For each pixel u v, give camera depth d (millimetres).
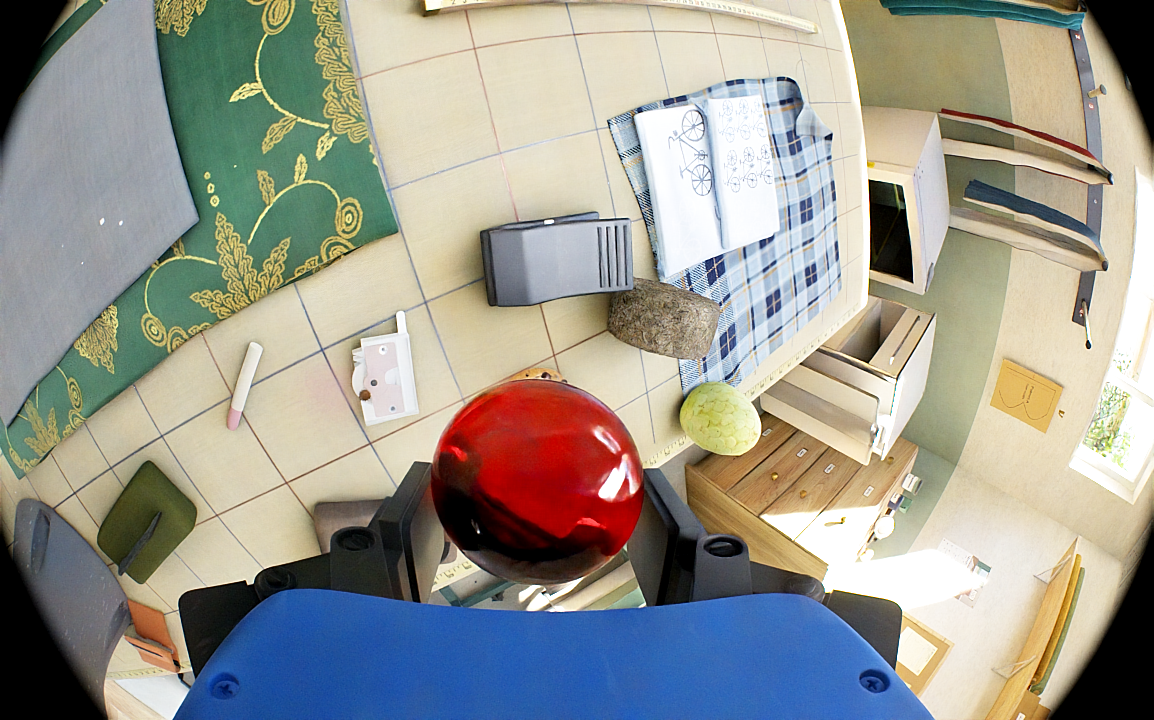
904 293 1978
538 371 440
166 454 264
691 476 2069
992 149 949
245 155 241
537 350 443
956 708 688
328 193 288
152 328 228
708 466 2011
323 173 281
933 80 1265
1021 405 1350
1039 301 1155
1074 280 910
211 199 234
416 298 366
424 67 304
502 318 413
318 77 249
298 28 223
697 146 449
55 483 163
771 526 1617
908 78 1388
